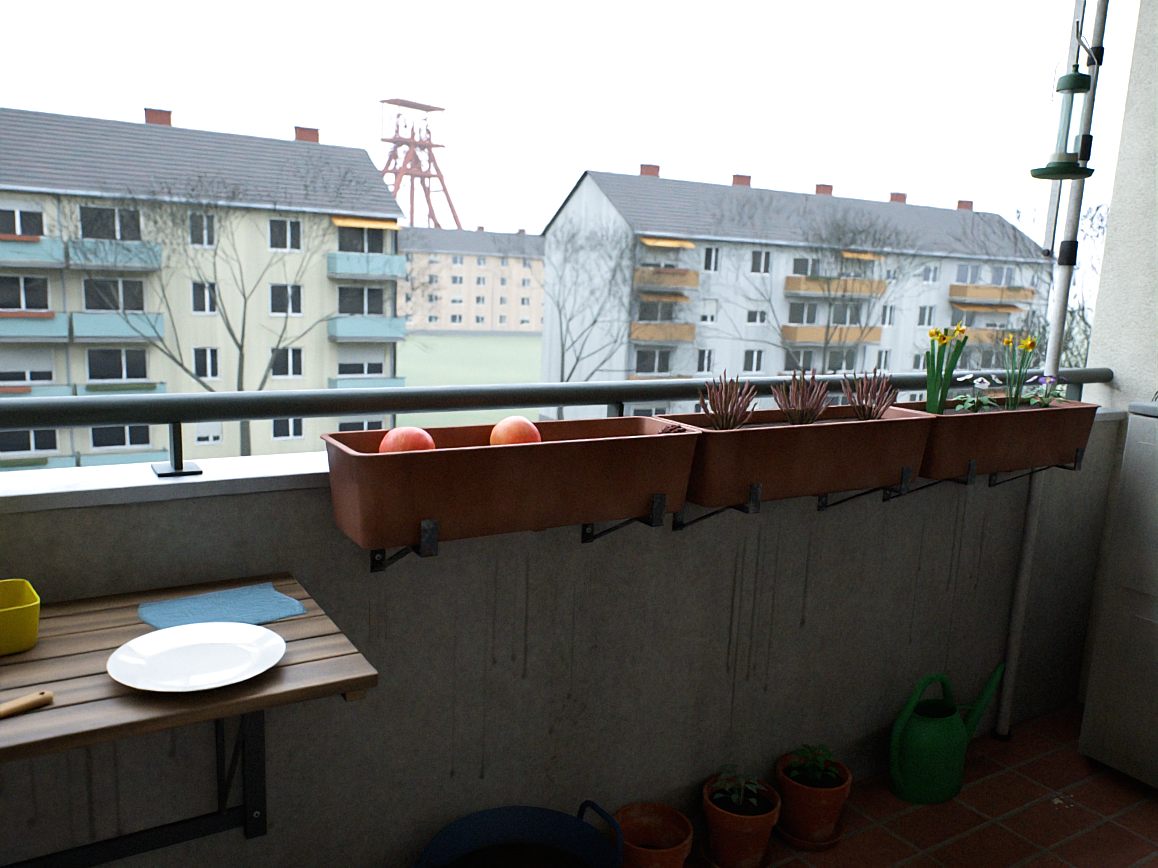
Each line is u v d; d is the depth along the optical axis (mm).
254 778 1410
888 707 2267
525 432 1458
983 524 2342
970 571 2349
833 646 2114
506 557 1603
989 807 2165
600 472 1445
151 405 1293
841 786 1943
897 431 1804
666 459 1510
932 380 1960
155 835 1353
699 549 1840
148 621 1181
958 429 1907
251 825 1421
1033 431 2055
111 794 1321
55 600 1237
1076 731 2563
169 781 1362
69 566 1239
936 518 2234
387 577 1490
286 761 1454
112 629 1154
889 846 1997
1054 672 2660
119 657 1039
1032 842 2035
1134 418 2206
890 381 2113
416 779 1587
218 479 1308
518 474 1365
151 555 1292
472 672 1608
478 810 1668
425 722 1576
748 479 1622
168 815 1370
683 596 1840
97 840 1322
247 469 1376
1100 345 2639
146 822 1355
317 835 1506
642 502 1507
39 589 1224
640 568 1768
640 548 1759
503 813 1659
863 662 2183
